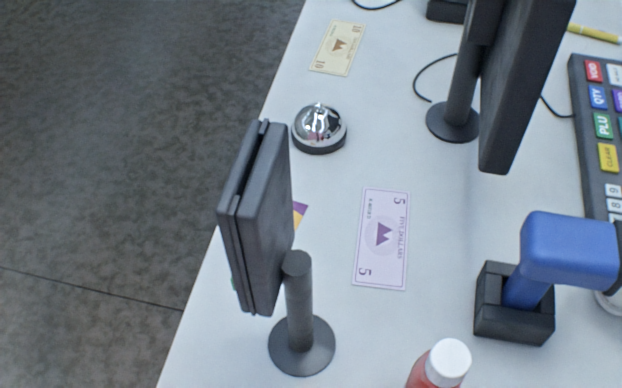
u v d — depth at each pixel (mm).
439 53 940
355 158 796
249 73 2312
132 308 1661
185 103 2209
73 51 2446
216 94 2237
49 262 1764
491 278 617
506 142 602
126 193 1934
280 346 617
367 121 841
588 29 962
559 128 828
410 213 736
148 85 2283
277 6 2613
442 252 698
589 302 648
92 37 2506
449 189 759
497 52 628
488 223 723
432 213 735
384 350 620
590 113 808
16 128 2150
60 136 2115
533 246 503
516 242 704
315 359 607
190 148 2059
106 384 1515
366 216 732
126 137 2102
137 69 2350
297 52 946
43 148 2078
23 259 1772
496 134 597
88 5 2675
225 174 1978
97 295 1689
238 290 441
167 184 1956
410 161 791
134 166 2010
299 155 801
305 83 896
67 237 1824
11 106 2232
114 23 2569
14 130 2144
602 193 715
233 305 658
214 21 2550
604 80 855
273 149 386
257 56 2381
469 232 715
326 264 691
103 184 1962
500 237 709
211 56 2389
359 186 765
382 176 775
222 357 618
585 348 612
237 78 2294
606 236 504
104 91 2269
